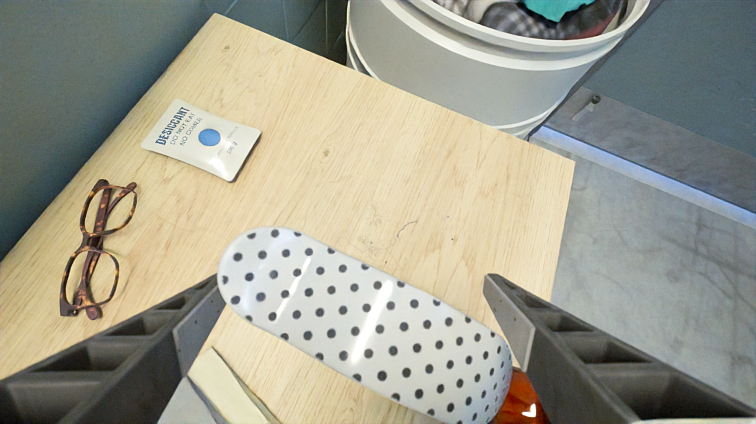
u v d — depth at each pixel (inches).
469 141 18.10
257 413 11.95
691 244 58.34
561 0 21.16
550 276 16.05
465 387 4.12
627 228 57.62
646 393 2.91
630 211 58.93
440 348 4.01
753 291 56.82
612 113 54.49
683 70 45.13
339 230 15.36
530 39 20.66
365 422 12.87
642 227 58.12
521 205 17.18
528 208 17.17
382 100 18.22
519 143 18.53
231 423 11.94
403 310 3.99
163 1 16.33
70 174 15.28
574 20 22.59
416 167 17.08
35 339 12.30
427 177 16.96
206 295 4.05
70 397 2.60
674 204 60.83
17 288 12.77
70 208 14.04
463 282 15.33
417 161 17.21
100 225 13.74
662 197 60.99
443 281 15.22
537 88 25.00
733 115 47.90
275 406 12.63
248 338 13.30
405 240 15.64
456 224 16.29
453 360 4.06
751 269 58.31
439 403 3.95
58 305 12.77
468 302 15.05
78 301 12.78
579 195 58.57
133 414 2.76
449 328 4.08
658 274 55.36
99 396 2.41
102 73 14.84
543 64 22.71
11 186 13.13
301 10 30.14
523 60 22.42
